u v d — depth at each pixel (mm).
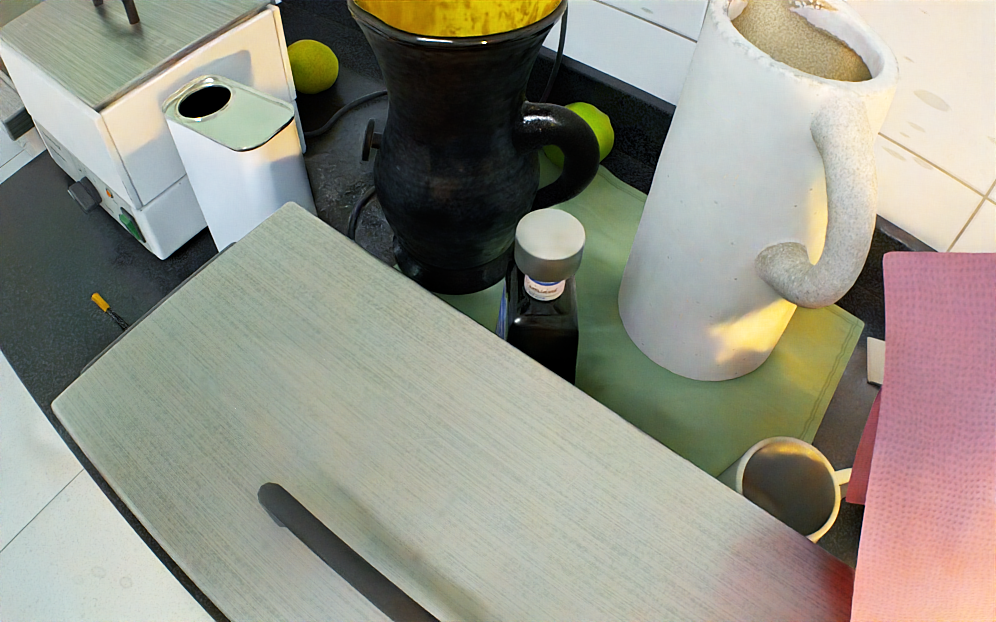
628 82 675
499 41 368
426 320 365
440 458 319
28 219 642
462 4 468
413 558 290
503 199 494
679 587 282
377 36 384
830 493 384
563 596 281
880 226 546
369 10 421
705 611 275
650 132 654
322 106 741
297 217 408
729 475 399
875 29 463
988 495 172
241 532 294
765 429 512
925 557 194
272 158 455
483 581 285
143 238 571
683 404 526
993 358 168
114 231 629
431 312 368
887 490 202
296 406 333
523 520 301
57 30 518
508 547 294
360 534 296
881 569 209
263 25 531
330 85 743
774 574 284
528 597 281
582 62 696
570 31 677
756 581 283
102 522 1297
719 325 476
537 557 291
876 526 207
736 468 391
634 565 289
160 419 326
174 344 353
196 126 454
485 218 497
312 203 526
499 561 290
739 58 334
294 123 462
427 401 336
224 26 503
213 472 310
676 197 432
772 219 390
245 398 335
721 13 351
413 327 362
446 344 356
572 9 654
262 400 334
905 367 197
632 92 642
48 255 611
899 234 541
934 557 192
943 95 457
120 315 568
